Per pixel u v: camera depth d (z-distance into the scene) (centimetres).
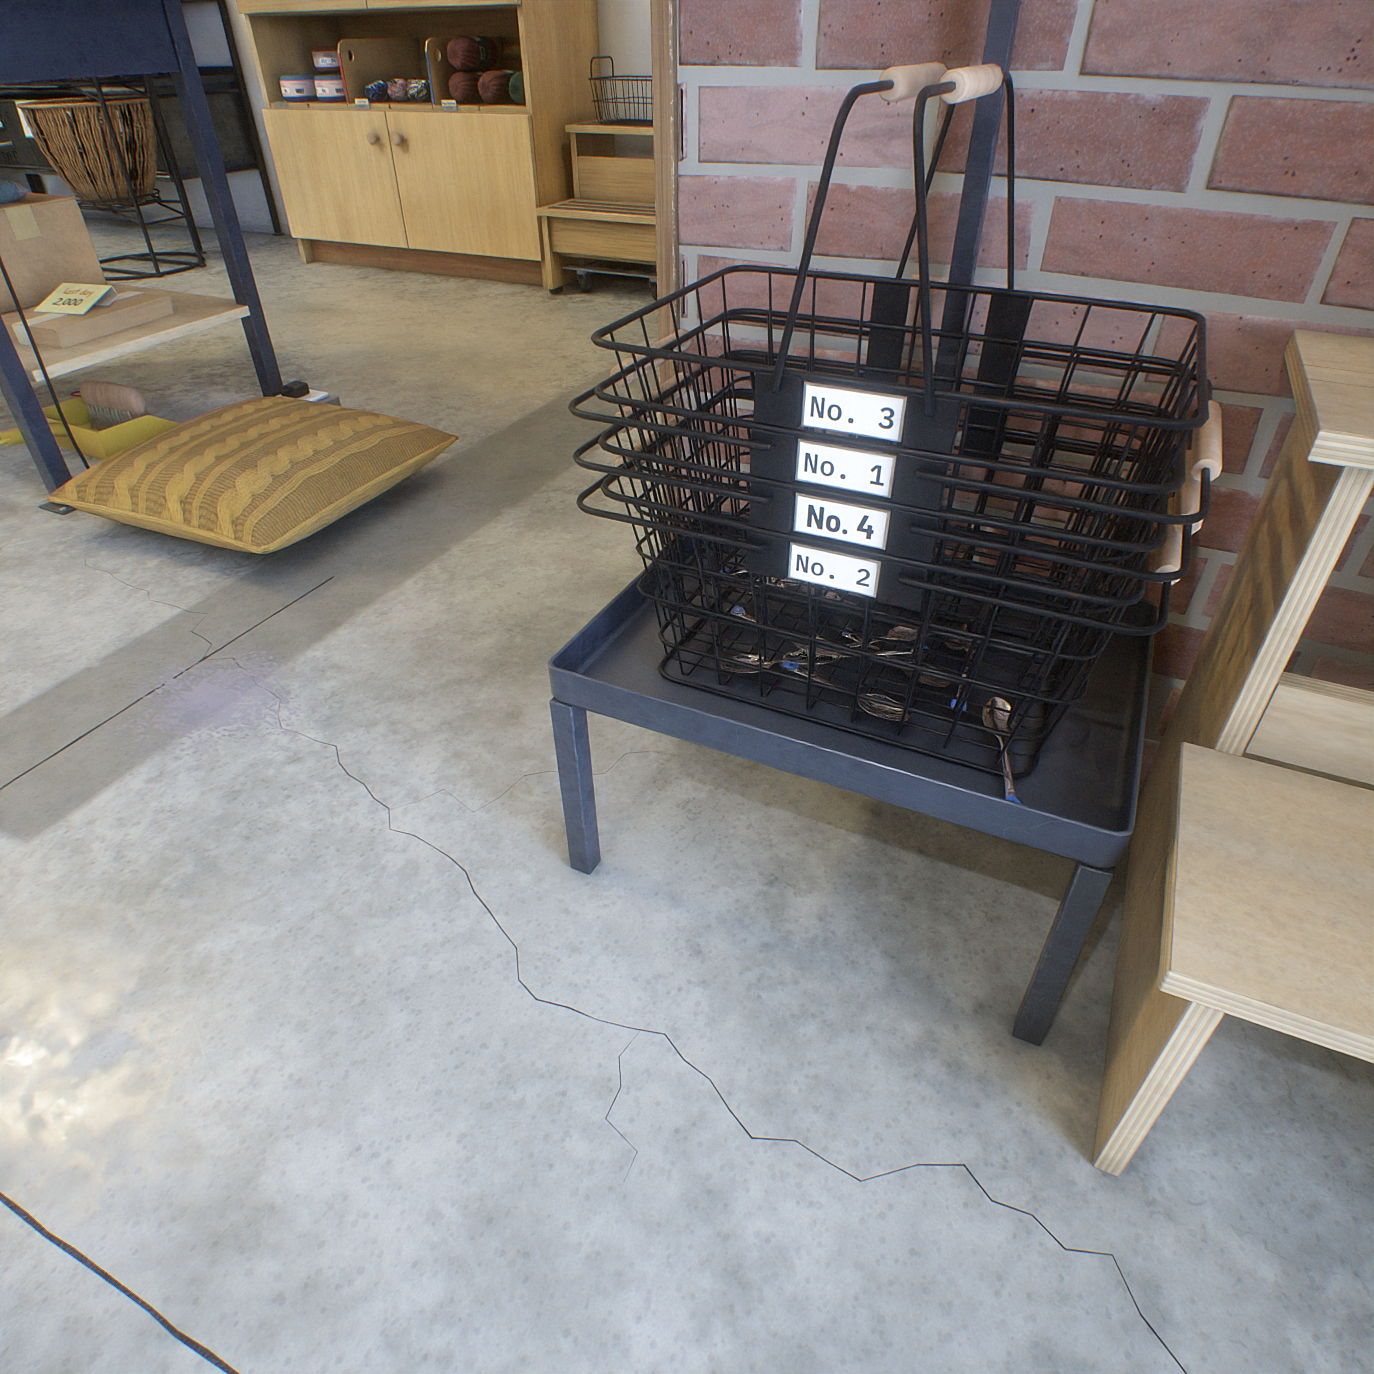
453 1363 51.9
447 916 78.4
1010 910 78.7
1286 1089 65.1
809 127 70.7
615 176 248.1
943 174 68.6
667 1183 60.2
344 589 124.0
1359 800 56.9
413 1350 52.4
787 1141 62.4
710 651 75.2
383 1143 62.4
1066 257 68.0
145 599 122.2
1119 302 61.9
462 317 239.9
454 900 79.9
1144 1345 52.3
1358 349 59.0
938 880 81.5
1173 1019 51.1
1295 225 60.7
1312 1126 62.8
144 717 101.2
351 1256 56.5
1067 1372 51.3
